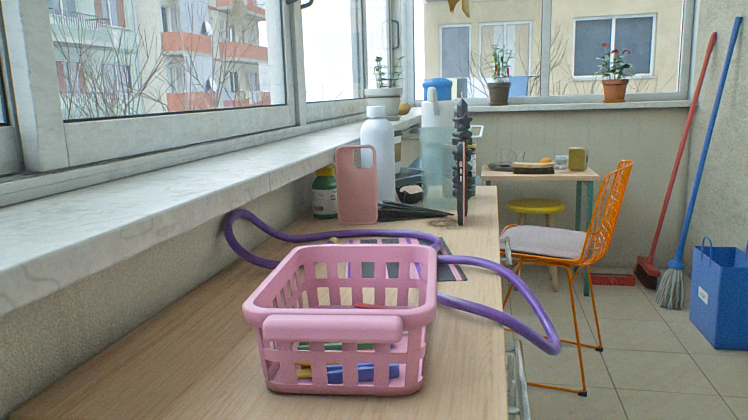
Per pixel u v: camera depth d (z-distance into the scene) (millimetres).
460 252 929
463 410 473
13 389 503
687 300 2934
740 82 2630
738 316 2358
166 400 503
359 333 454
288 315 472
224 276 841
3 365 493
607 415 1937
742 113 2605
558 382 2157
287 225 1167
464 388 508
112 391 522
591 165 3406
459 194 1084
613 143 3362
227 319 680
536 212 3001
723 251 2618
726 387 2097
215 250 864
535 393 2084
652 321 2686
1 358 491
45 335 538
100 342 613
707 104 3023
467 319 659
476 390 504
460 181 1079
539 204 3093
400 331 453
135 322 672
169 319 685
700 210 3109
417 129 2909
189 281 790
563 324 2677
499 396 493
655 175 3351
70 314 569
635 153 3350
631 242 3442
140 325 681
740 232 2615
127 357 589
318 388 497
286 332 460
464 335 616
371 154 1228
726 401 2006
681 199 3349
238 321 673
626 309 2837
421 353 490
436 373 536
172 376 546
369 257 670
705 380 2150
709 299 2446
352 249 671
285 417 471
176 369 559
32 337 523
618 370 2237
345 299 733
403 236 1027
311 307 676
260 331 493
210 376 543
